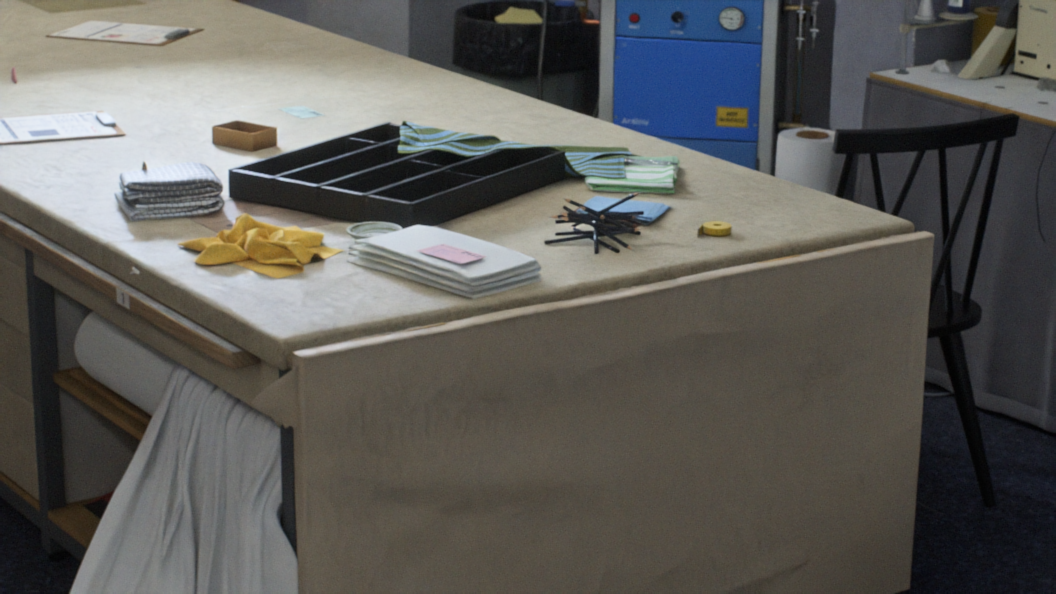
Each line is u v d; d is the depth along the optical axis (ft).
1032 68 19.007
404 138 15.241
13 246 14.872
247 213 14.115
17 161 15.211
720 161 15.634
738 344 13.435
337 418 11.934
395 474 12.221
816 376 13.874
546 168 14.857
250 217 13.413
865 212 14.471
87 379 14.696
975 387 18.493
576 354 12.756
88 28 19.493
